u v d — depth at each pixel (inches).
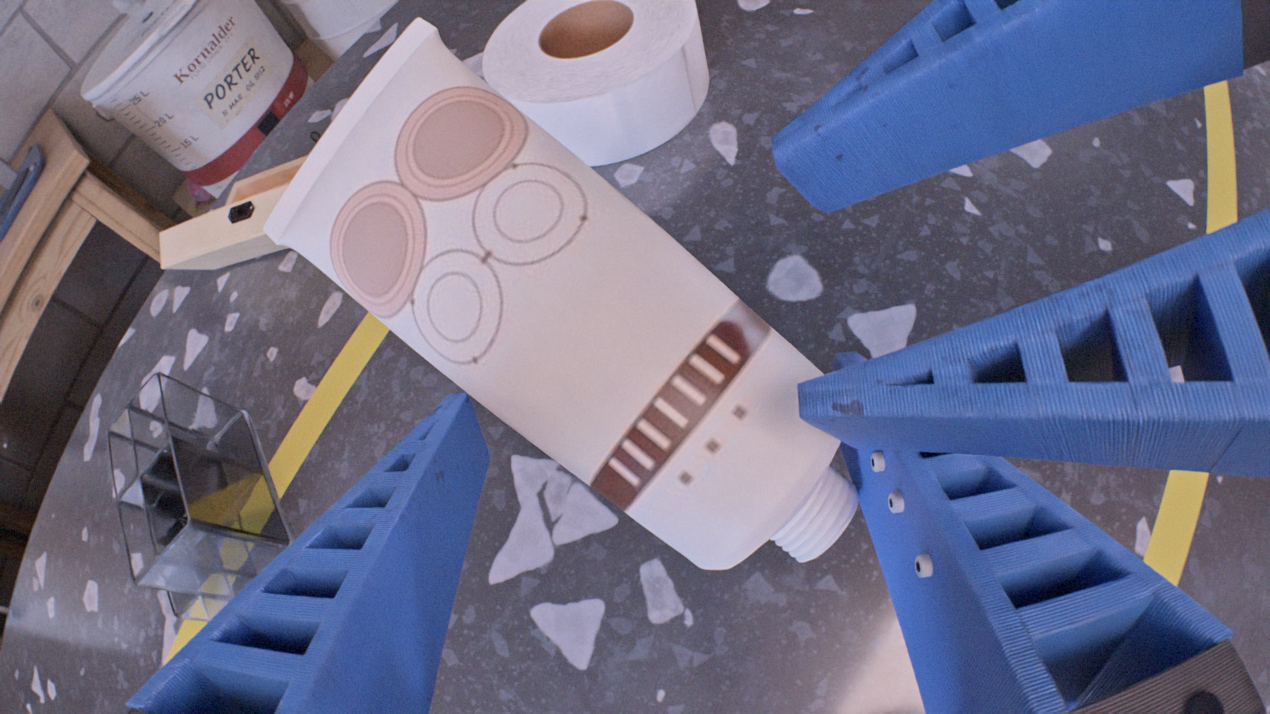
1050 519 2.08
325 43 38.30
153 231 27.33
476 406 12.59
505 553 11.10
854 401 2.12
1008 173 11.97
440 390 12.97
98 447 15.56
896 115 2.56
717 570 10.12
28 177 21.17
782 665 9.17
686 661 9.56
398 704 2.31
